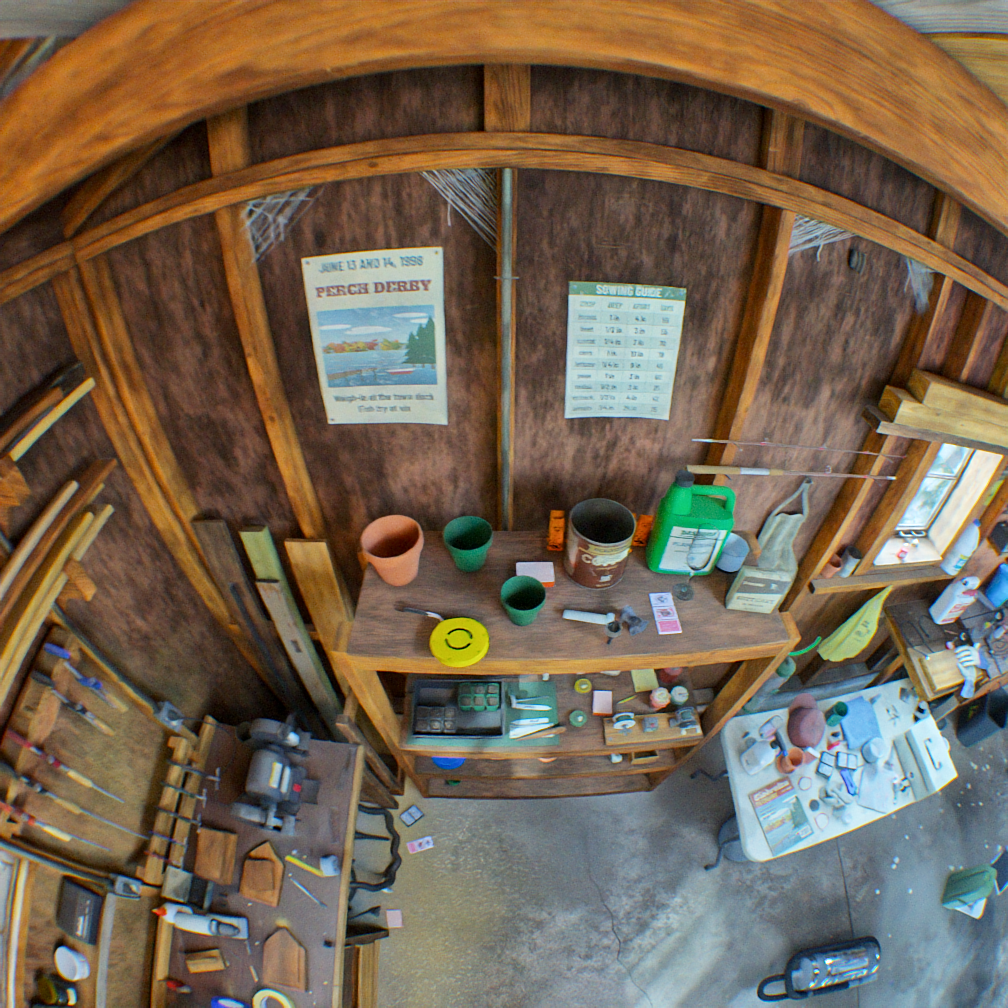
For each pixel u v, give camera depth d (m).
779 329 0.978
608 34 0.168
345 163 0.671
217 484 1.323
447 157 0.678
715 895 1.527
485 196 0.770
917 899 1.149
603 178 0.769
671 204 0.797
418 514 1.417
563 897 1.607
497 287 0.872
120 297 0.857
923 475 1.167
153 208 0.655
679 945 1.359
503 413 1.053
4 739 0.482
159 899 0.871
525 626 1.044
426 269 0.915
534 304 0.978
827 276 0.858
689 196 0.779
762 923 1.359
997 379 0.916
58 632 0.715
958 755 1.731
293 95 0.601
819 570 1.498
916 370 0.888
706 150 0.698
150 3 0.096
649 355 1.055
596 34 0.169
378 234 0.853
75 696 0.819
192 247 0.810
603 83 0.617
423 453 1.262
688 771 2.052
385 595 1.106
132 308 0.887
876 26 0.105
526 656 0.985
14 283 0.501
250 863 1.011
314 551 1.339
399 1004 1.167
